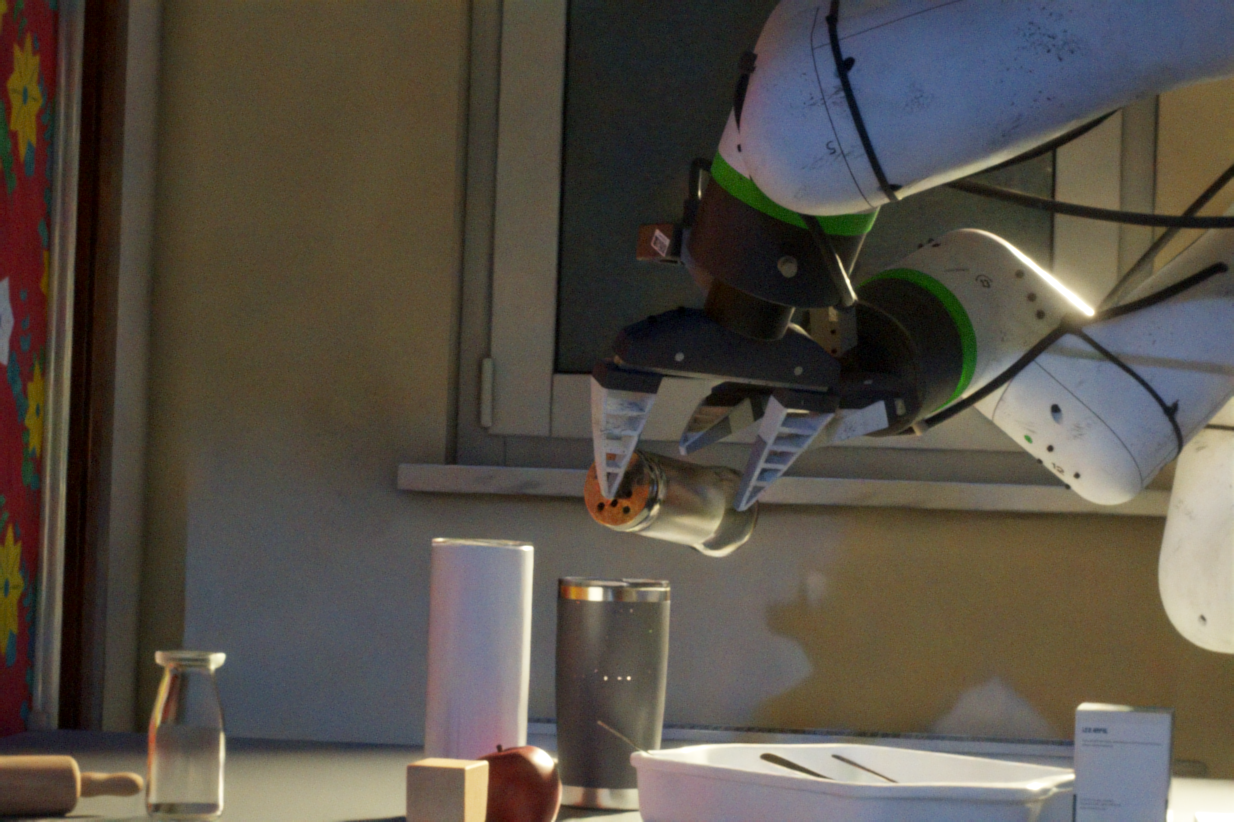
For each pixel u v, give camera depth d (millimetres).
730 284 2024
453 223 3912
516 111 3964
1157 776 2210
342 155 3927
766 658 3859
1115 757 2216
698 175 2149
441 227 3912
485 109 3986
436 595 2455
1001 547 3831
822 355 2108
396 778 2798
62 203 3166
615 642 2582
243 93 3942
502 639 2442
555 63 3960
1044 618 3824
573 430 3947
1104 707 2247
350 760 2949
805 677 3853
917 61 1834
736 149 2011
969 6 1839
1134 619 3813
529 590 2465
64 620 3661
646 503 2090
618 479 2092
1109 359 2349
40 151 3121
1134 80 1833
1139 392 2339
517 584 2450
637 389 2058
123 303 3818
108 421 3717
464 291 3984
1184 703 3804
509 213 3962
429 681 2460
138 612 3928
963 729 3832
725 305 2055
